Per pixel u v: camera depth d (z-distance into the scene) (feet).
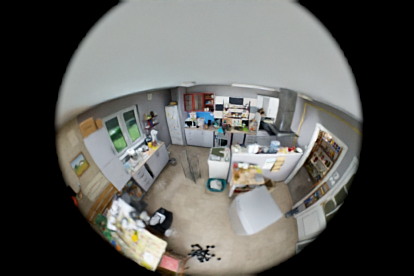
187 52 0.876
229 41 0.601
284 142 7.719
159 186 6.625
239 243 2.012
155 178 7.295
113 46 0.196
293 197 3.974
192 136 12.130
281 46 0.411
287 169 5.421
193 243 2.229
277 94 9.091
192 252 1.438
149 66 1.084
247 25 0.299
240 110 11.206
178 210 4.751
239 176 4.720
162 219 3.222
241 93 10.287
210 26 0.370
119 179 3.217
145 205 2.540
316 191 1.629
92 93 0.739
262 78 2.600
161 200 5.310
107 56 0.247
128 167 4.841
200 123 11.727
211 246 2.010
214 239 2.603
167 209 4.646
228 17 0.250
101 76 0.482
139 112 7.052
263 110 9.964
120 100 4.681
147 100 7.900
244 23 0.284
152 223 2.302
